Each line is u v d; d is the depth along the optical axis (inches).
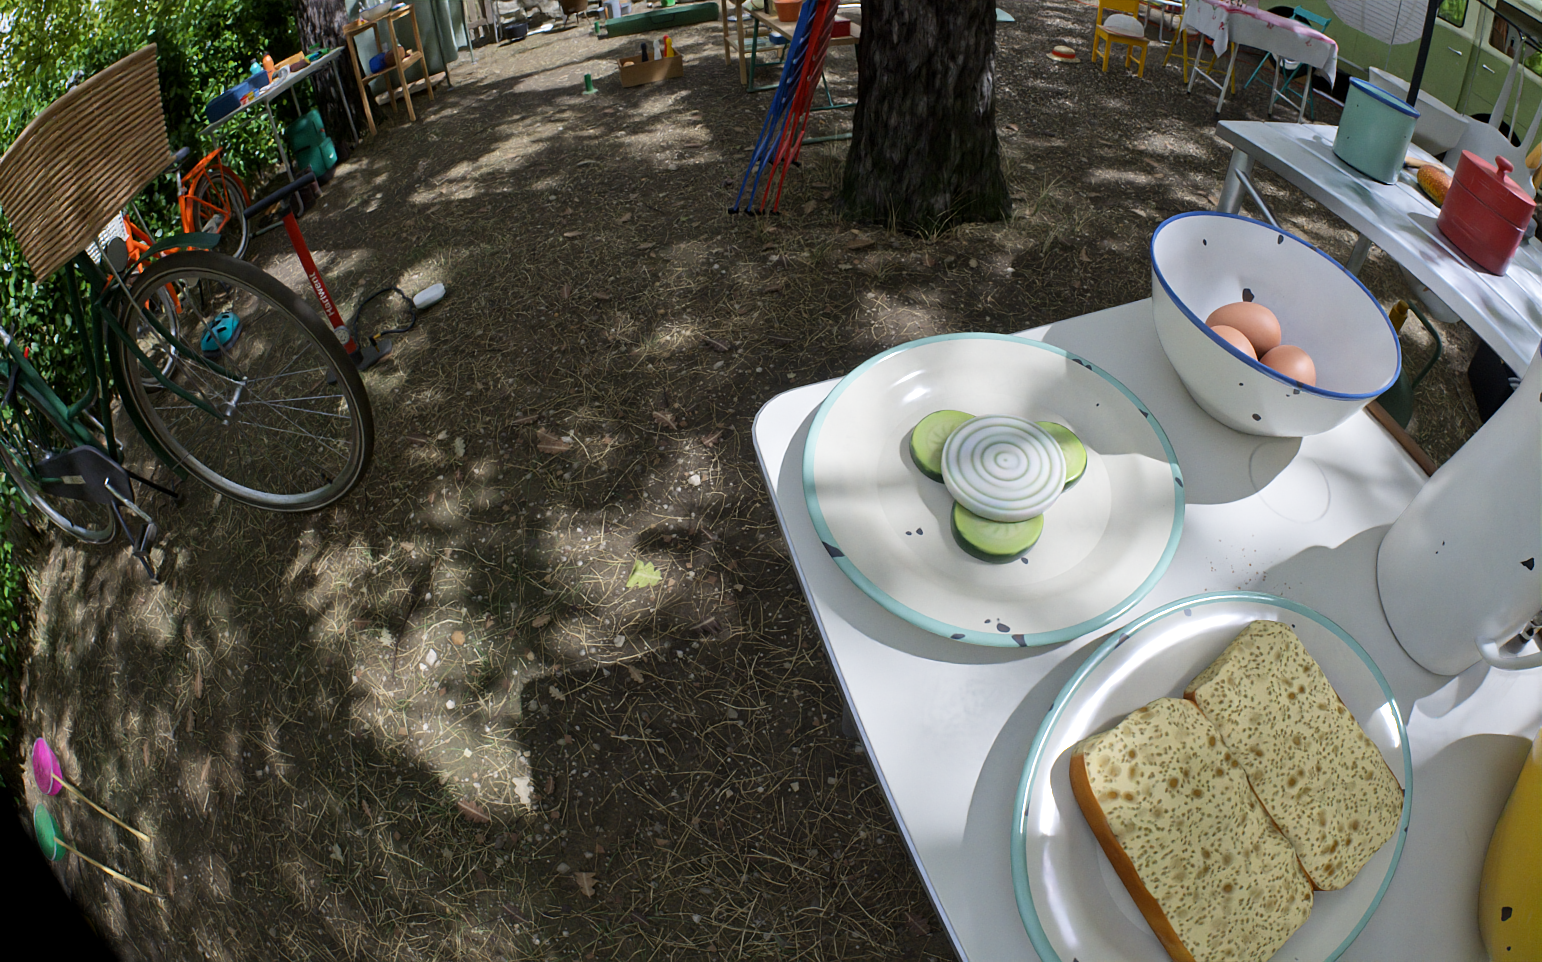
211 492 38.92
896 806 7.22
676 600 37.10
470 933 17.83
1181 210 77.52
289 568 34.62
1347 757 5.52
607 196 80.82
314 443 45.34
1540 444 4.89
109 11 58.77
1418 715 6.32
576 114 111.40
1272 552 9.91
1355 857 4.18
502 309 61.39
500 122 113.31
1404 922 3.07
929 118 62.41
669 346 56.28
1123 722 6.94
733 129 98.37
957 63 58.67
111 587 25.66
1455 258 11.82
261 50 97.74
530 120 111.98
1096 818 6.03
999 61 135.46
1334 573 9.26
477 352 55.94
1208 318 13.97
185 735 19.37
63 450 21.72
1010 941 5.33
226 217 68.41
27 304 23.32
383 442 46.33
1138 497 10.65
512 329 58.65
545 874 22.21
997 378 13.40
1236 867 4.83
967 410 12.98
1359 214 13.40
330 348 31.83
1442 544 6.92
